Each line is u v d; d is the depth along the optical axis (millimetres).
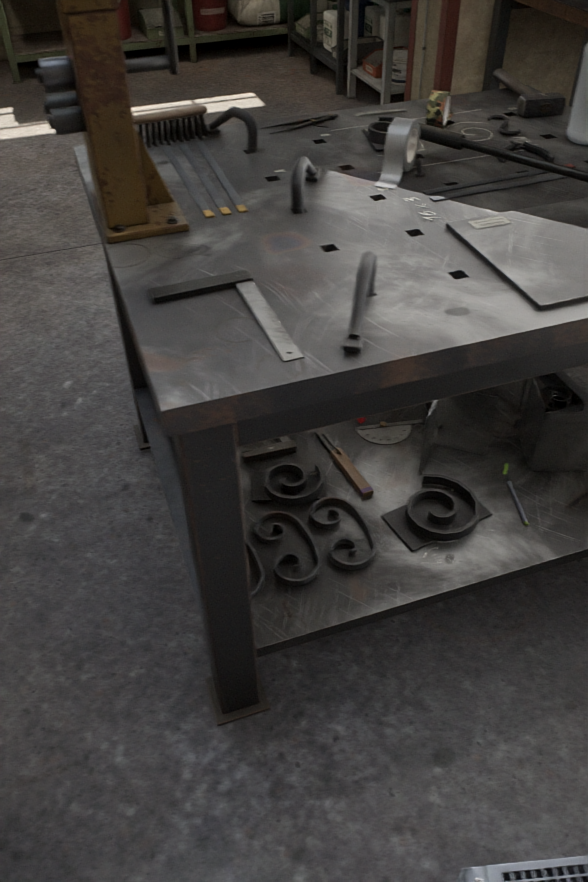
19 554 1851
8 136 4082
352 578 1517
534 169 1518
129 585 1773
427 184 1472
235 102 4442
